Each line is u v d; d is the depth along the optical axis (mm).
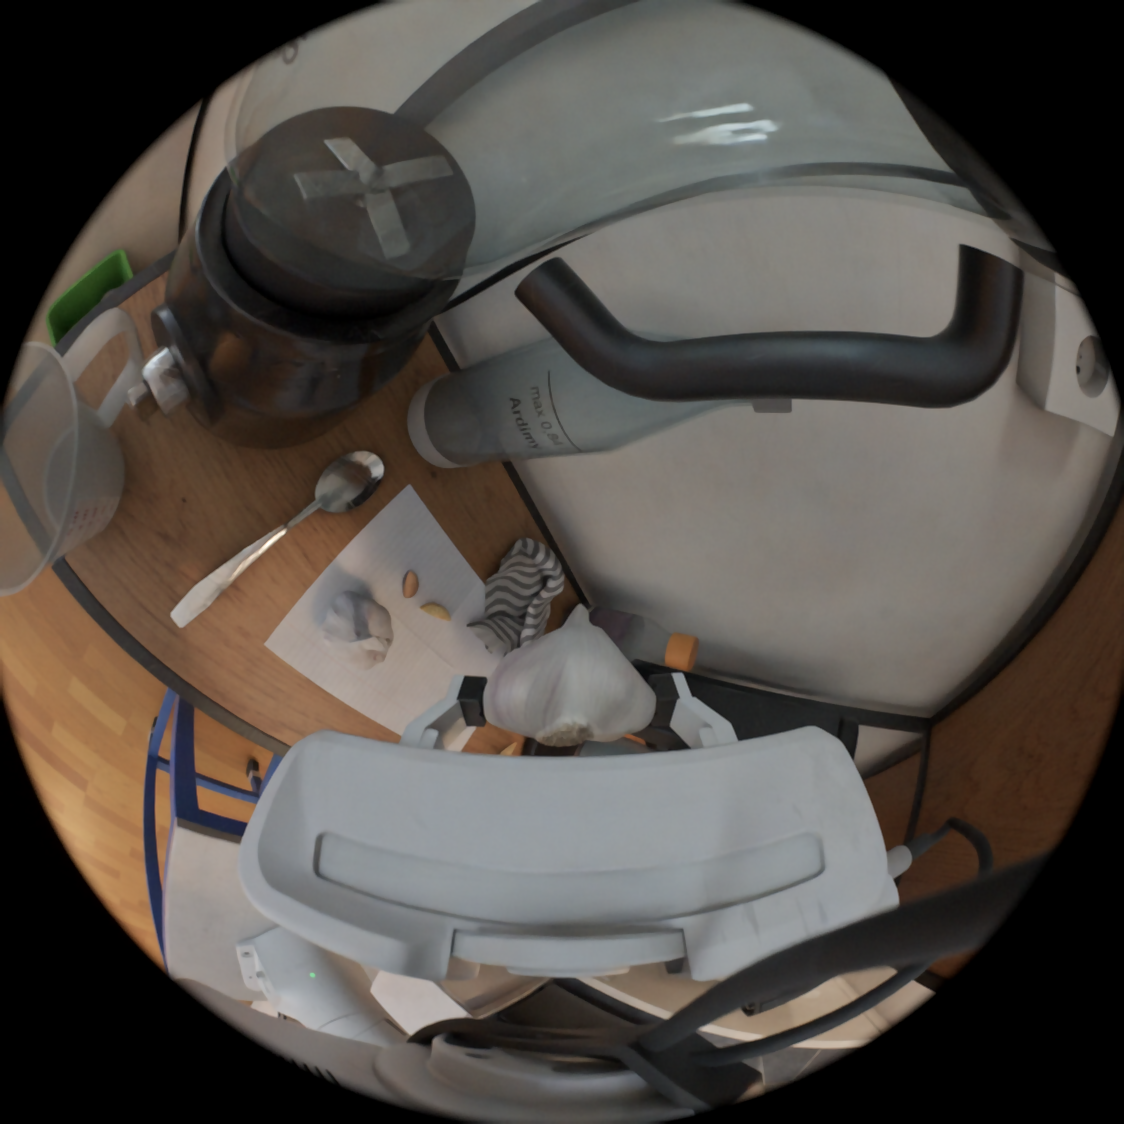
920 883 123
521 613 408
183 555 136
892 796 368
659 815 76
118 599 94
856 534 235
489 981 536
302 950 136
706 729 110
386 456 257
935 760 240
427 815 75
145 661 109
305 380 105
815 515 249
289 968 101
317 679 222
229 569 161
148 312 75
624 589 496
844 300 126
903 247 76
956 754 195
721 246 143
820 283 127
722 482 281
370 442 244
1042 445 69
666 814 76
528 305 82
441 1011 344
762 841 62
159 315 51
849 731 279
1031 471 86
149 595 115
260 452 175
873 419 166
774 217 112
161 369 66
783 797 73
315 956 139
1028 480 91
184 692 132
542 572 409
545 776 90
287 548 200
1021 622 139
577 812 79
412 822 72
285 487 194
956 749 200
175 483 127
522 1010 426
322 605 226
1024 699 104
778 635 392
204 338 66
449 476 311
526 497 400
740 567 344
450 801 80
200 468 140
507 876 62
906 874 161
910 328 108
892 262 88
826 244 107
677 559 389
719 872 59
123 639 96
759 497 270
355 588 248
